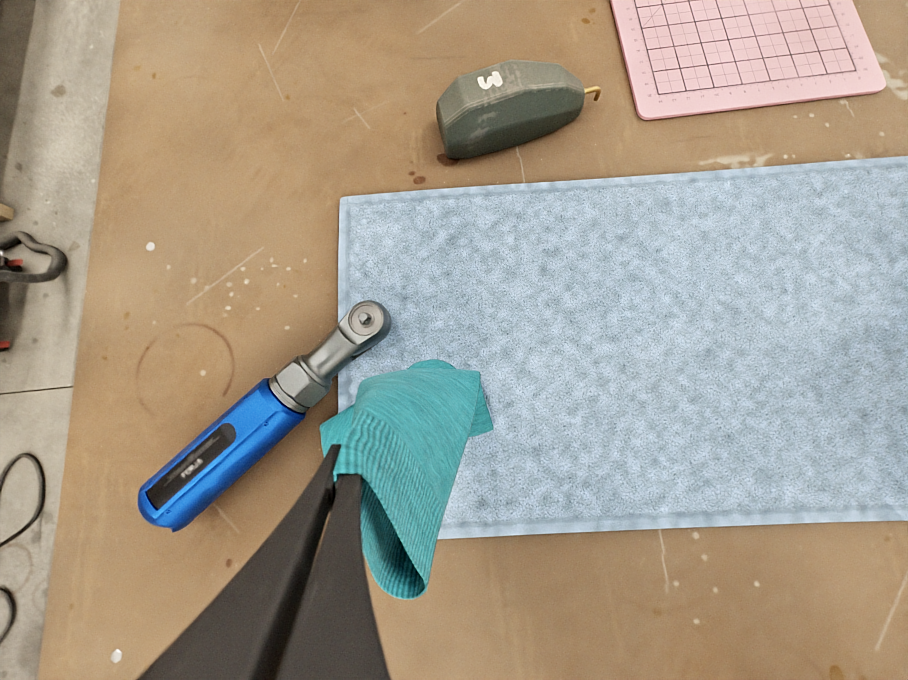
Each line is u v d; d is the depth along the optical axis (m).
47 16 1.443
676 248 0.281
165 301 0.298
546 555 0.246
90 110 1.337
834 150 0.296
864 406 0.251
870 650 0.226
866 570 0.235
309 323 0.288
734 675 0.227
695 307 0.271
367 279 0.288
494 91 0.266
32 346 1.157
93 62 1.383
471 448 0.258
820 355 0.259
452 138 0.288
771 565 0.238
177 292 0.299
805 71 0.308
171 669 0.054
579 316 0.274
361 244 0.295
